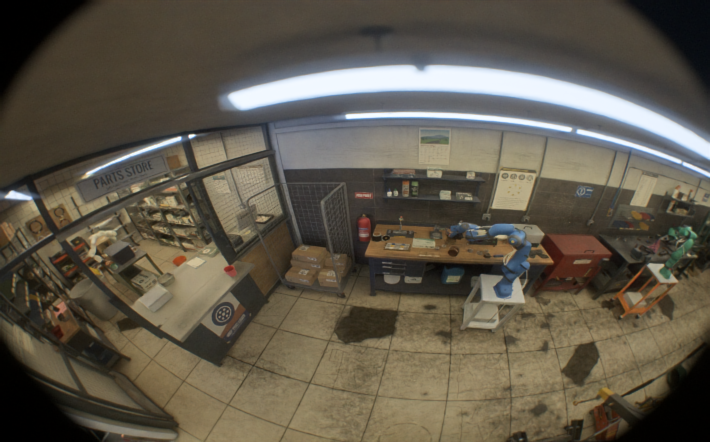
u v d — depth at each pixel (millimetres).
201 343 1391
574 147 1546
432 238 2278
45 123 113
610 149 1375
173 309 1287
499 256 1839
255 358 1648
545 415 652
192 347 1281
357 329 2062
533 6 67
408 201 2421
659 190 1269
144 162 999
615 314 1397
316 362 1652
